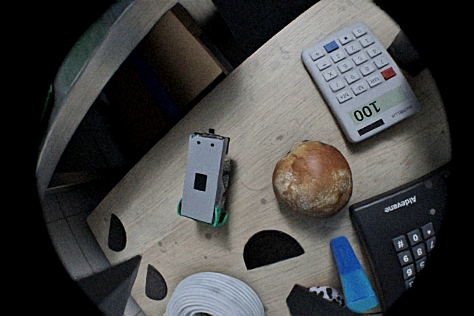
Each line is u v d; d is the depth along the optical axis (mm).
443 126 197
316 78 229
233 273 301
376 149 227
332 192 193
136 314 375
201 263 318
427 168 209
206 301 256
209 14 236
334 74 219
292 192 206
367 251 212
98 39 158
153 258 351
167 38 517
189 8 210
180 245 328
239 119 277
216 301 253
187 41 499
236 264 298
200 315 303
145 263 360
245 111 273
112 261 394
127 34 169
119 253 382
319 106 244
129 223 362
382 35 210
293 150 226
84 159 520
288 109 256
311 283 265
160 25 522
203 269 318
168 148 318
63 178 362
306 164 202
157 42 528
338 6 222
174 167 317
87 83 186
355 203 236
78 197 440
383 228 206
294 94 252
